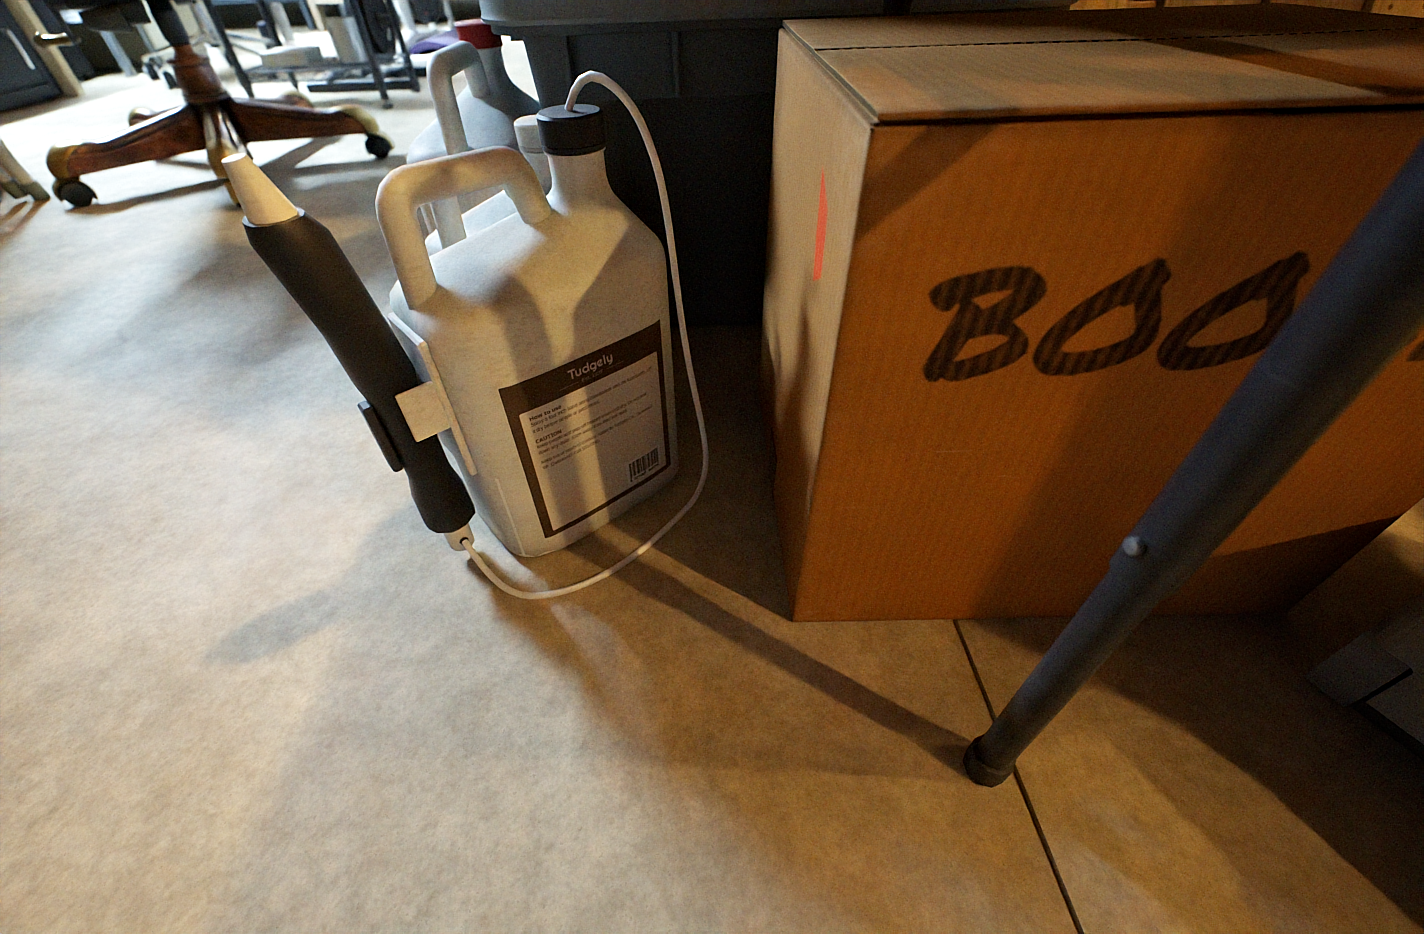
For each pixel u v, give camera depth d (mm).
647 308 453
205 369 783
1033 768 387
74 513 587
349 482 611
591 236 414
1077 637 272
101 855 364
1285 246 261
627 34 574
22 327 885
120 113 2046
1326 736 397
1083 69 276
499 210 535
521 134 526
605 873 350
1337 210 250
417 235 365
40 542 560
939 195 245
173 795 389
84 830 375
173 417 704
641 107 625
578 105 408
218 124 1301
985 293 275
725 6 544
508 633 473
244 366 786
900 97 241
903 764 391
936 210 249
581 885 346
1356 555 507
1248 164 238
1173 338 293
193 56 1320
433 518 476
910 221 252
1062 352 298
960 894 338
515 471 454
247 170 299
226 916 339
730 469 610
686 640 464
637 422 509
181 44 1299
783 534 505
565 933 329
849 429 332
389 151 1523
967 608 459
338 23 1900
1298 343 166
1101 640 262
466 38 648
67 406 727
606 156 656
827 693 429
